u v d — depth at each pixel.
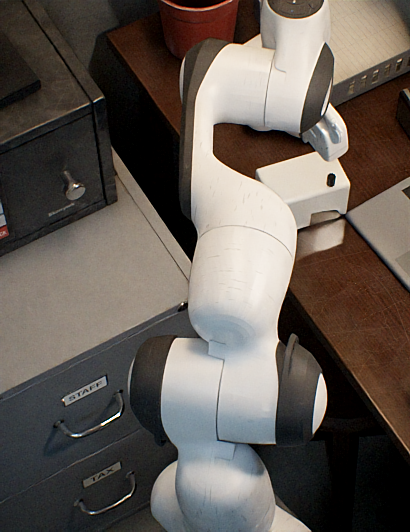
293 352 1.438
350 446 2.378
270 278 1.428
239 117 1.627
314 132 1.793
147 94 2.313
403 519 2.663
